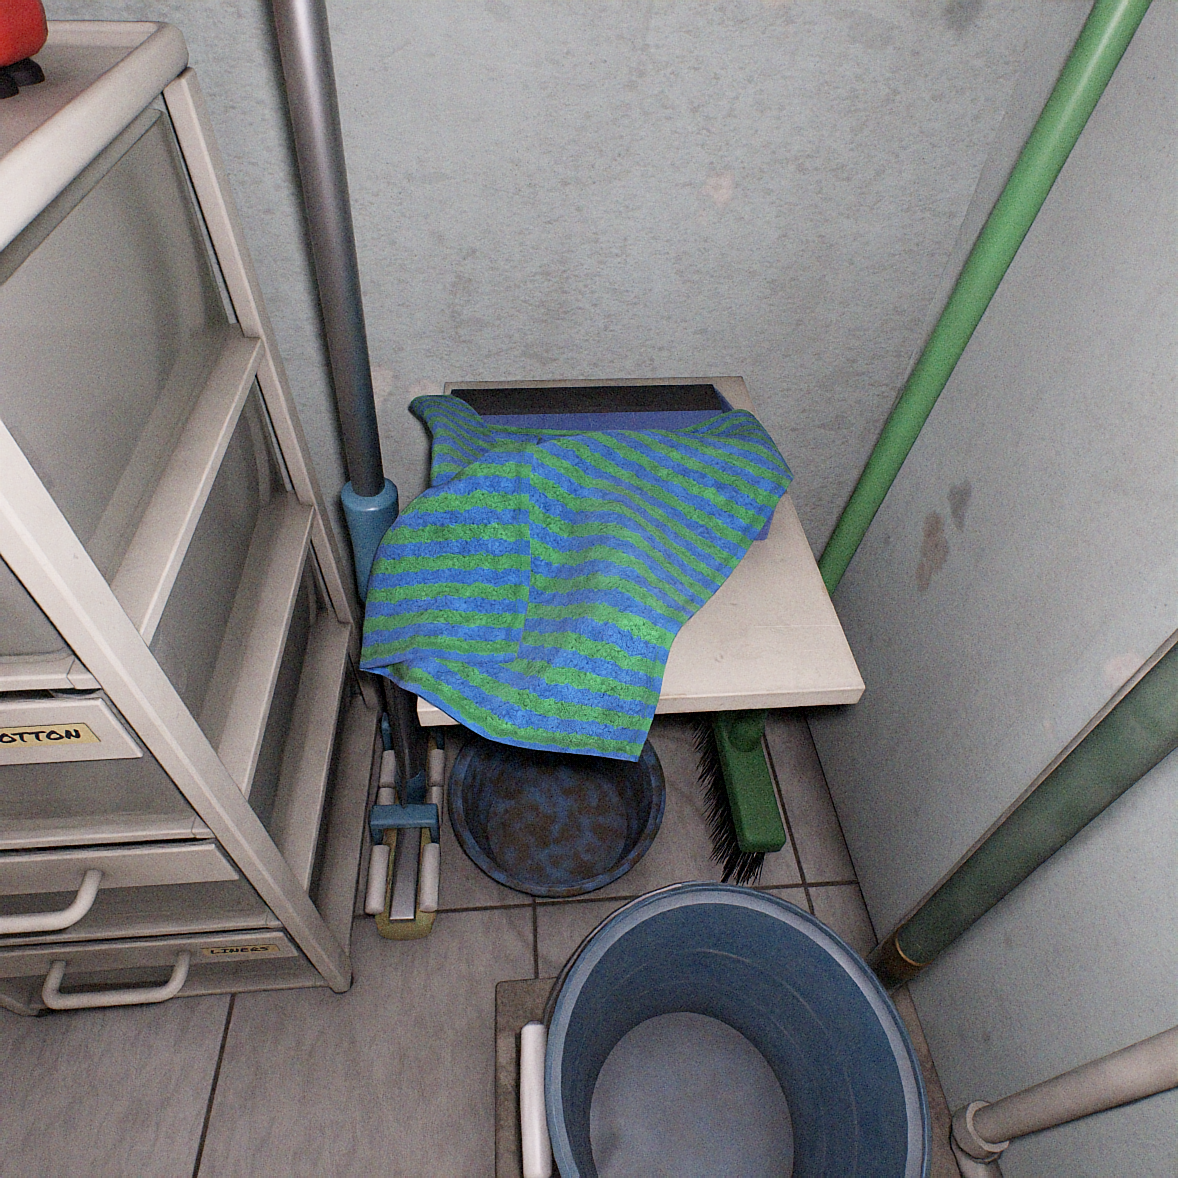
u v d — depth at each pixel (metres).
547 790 0.915
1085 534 0.486
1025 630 0.549
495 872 0.750
